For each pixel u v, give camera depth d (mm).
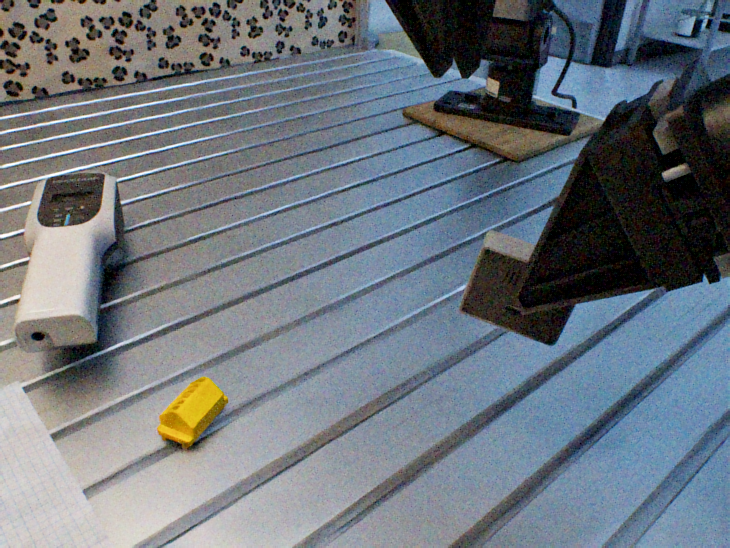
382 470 367
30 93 866
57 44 869
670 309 517
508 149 767
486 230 617
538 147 777
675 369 456
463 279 540
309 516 340
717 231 254
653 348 473
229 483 355
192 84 962
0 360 431
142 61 949
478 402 417
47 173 677
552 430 399
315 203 646
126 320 473
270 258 554
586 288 292
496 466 374
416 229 610
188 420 367
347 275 537
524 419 406
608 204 275
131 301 502
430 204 656
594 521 345
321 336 467
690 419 413
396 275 548
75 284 410
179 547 321
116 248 499
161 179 677
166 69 987
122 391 411
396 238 594
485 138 795
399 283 531
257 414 400
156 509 339
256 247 569
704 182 223
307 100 925
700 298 532
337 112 880
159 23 949
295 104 900
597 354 464
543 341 329
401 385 429
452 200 666
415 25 355
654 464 380
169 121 822
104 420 390
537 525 341
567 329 488
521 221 633
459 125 830
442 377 436
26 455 365
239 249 565
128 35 916
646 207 246
